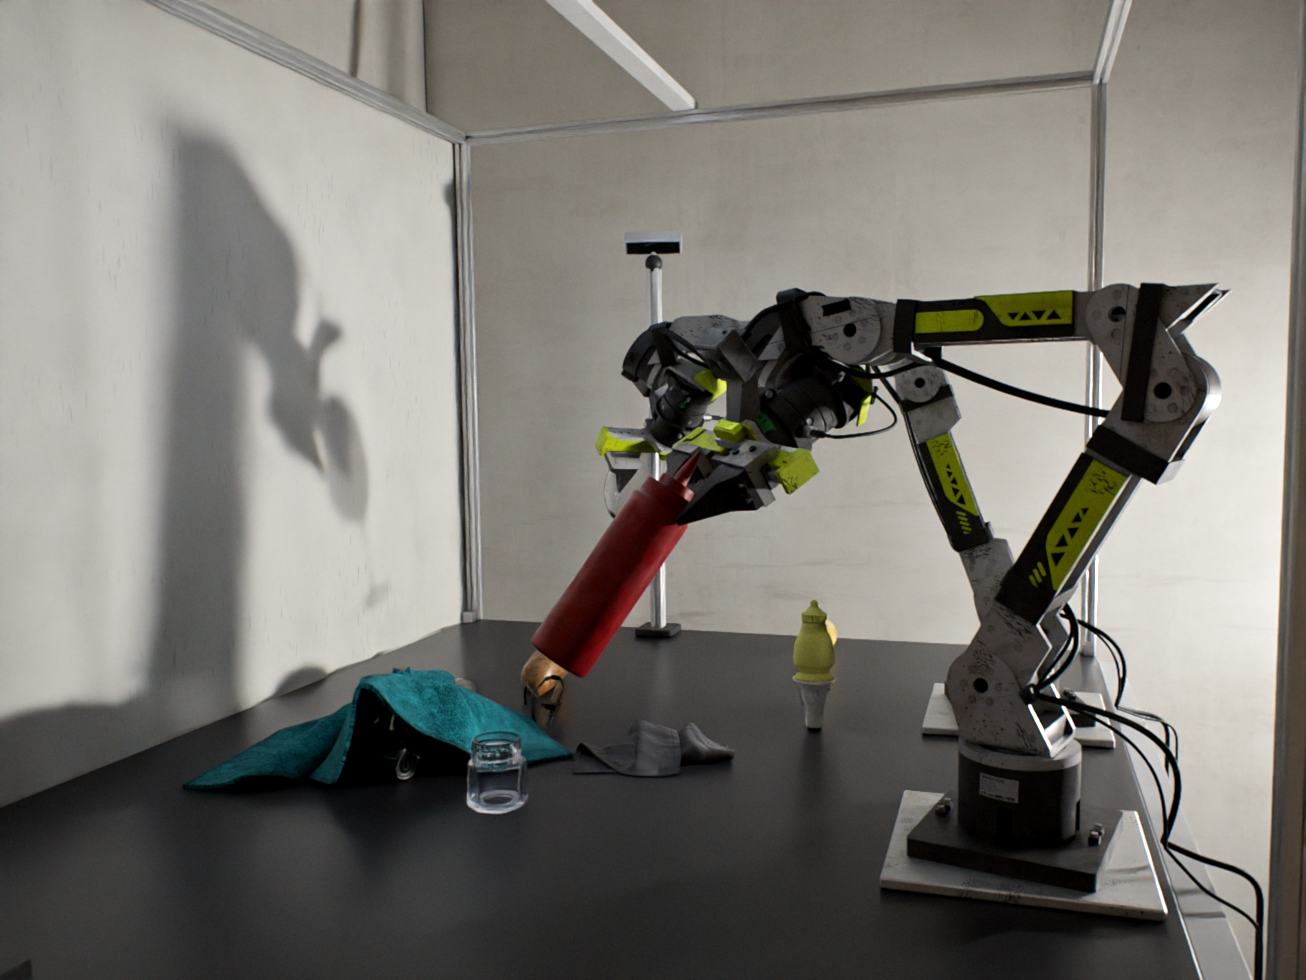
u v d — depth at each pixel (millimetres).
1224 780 1807
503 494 2169
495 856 897
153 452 1218
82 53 1108
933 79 1856
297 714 1325
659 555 892
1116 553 1829
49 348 1079
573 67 2051
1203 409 766
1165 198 1762
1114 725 1240
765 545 2013
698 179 1995
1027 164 1821
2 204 1022
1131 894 793
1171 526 1799
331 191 1522
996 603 857
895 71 1874
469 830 953
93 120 1123
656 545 887
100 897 830
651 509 885
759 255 1972
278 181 1412
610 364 2077
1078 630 875
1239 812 1804
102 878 864
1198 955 729
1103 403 1816
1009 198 1834
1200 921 777
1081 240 1805
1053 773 840
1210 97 1730
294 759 1074
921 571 1930
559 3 1256
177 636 1255
